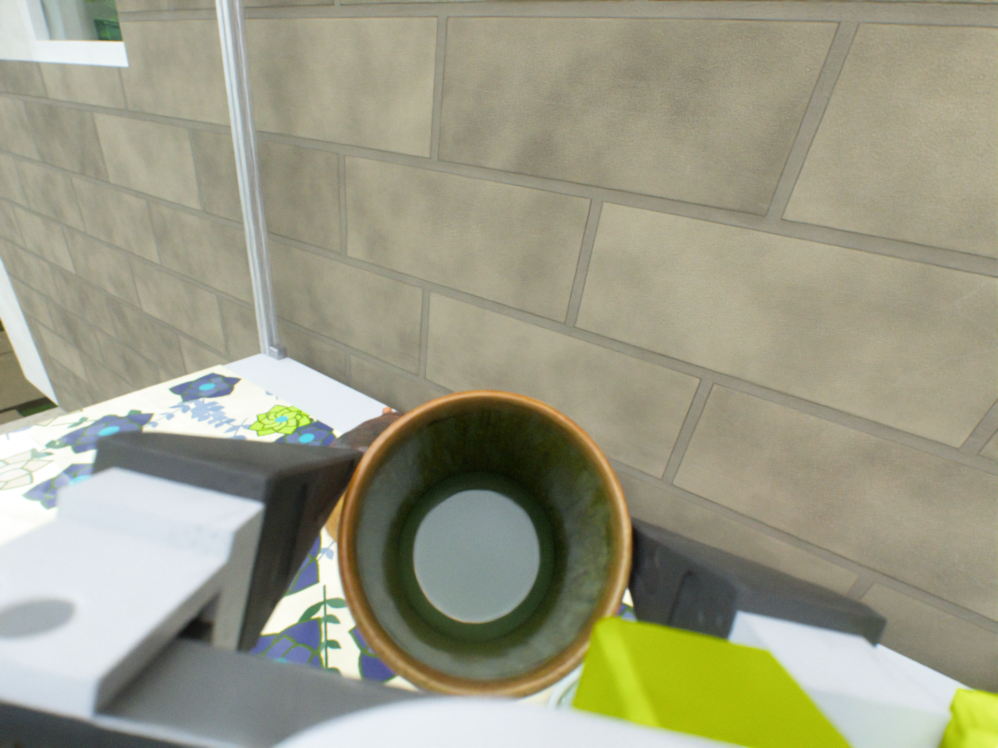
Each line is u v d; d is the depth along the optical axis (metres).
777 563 0.416
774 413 0.371
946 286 0.288
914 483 0.337
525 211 0.421
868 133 0.282
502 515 0.181
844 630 0.068
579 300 0.425
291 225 0.599
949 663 0.368
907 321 0.305
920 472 0.332
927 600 0.360
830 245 0.313
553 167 0.393
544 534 0.177
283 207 0.594
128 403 0.497
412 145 0.459
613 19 0.331
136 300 0.940
